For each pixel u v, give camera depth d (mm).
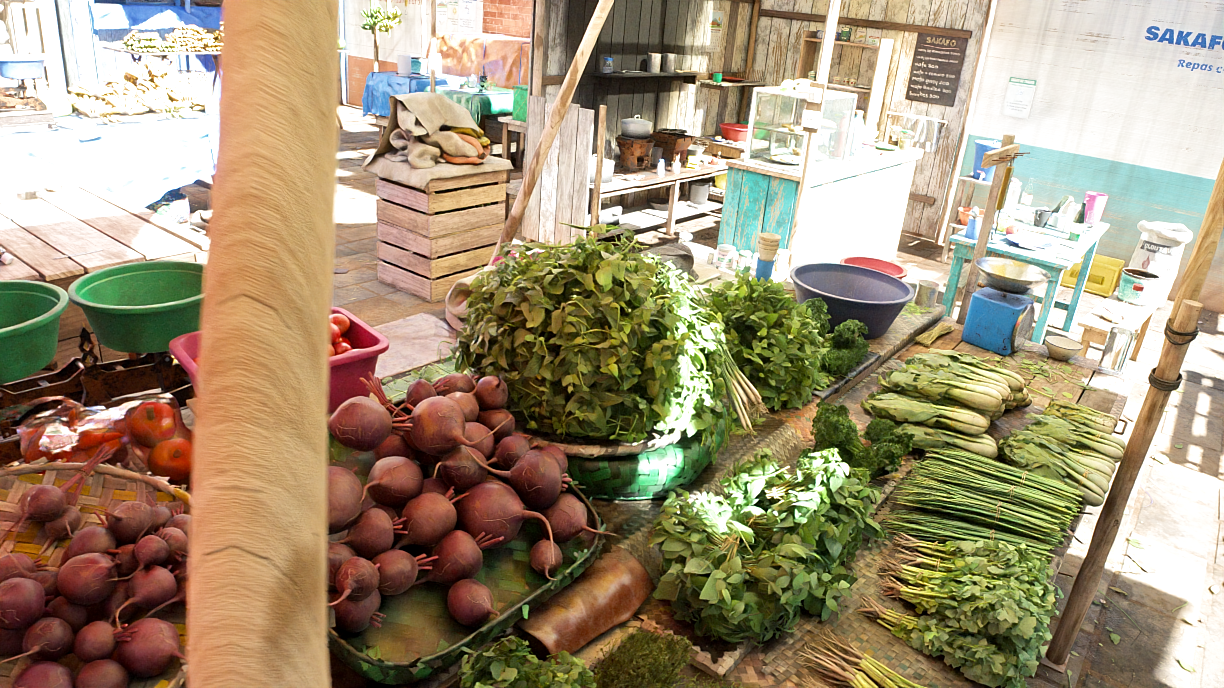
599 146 5341
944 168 6819
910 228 7139
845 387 2270
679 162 6299
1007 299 2646
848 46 7045
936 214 6964
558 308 1575
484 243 4872
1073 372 2562
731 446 1822
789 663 1298
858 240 5574
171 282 1847
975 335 2691
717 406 1659
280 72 287
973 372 2082
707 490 1653
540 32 5367
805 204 4495
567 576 1260
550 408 1489
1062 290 6015
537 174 3399
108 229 3027
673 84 6845
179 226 3130
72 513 1072
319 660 285
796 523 1417
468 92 7830
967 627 1311
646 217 6451
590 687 1219
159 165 5289
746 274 2129
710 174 6672
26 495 1063
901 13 6693
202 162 5519
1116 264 6106
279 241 283
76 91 5336
